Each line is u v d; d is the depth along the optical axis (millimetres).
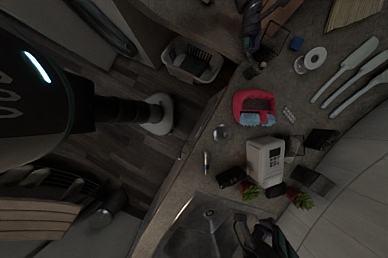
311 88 376
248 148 368
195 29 319
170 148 1291
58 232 862
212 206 602
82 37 782
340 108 388
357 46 367
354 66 368
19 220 828
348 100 385
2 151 99
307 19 341
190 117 1262
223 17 319
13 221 823
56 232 860
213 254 526
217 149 378
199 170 383
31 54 105
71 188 1038
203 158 379
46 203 821
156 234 415
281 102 374
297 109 384
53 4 669
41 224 841
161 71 1173
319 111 392
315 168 426
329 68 370
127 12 457
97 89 1130
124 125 1219
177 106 1238
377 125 378
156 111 785
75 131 191
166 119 990
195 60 1146
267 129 383
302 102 381
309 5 336
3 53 92
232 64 1214
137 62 1133
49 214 835
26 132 100
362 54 361
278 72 358
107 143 1227
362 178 346
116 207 1073
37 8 642
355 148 379
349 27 356
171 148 1291
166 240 421
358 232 321
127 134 1235
